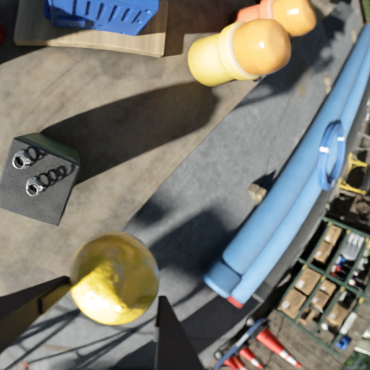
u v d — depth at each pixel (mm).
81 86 212
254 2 309
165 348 59
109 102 238
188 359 55
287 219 1937
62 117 211
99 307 78
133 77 244
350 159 3787
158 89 269
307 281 2808
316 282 2703
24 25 139
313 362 2217
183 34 260
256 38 179
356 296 2513
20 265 217
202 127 328
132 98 253
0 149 176
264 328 2695
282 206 1621
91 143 240
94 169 252
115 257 91
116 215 287
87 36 182
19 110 178
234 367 2428
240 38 193
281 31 178
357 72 2146
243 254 1521
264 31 172
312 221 2229
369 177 3229
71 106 213
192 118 313
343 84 2040
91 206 262
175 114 295
